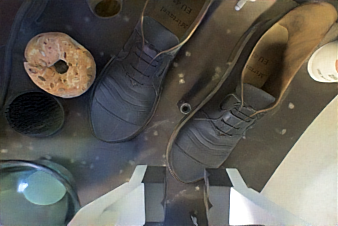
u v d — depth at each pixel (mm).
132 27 286
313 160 379
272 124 330
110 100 257
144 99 258
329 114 403
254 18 297
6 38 261
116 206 66
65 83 271
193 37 295
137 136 316
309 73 315
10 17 248
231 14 294
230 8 292
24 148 306
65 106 292
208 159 282
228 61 297
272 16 299
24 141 304
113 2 264
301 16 243
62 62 288
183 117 316
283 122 331
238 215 72
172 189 338
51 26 279
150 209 80
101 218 58
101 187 327
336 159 354
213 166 290
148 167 90
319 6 217
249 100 232
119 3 253
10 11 244
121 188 74
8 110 283
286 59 264
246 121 244
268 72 280
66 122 297
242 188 74
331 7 216
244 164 339
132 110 261
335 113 396
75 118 304
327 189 343
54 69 278
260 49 277
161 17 260
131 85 247
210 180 79
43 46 260
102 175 324
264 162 341
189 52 299
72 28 281
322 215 334
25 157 309
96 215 59
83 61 263
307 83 322
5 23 248
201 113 284
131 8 282
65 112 290
